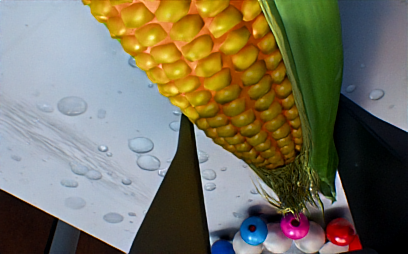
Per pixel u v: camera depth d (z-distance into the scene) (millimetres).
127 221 268
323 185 164
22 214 1324
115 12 96
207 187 237
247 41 102
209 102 115
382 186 130
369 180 137
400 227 124
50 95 187
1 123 201
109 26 101
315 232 249
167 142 209
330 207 252
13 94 186
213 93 112
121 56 170
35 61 172
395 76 176
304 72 116
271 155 136
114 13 96
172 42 99
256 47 104
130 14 92
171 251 98
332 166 155
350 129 143
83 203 252
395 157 120
